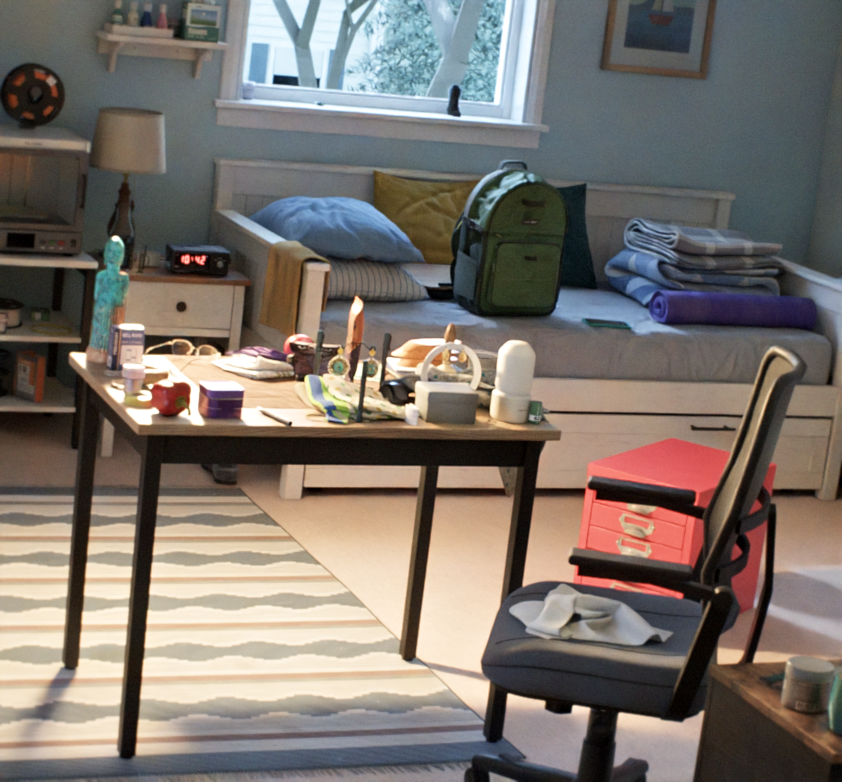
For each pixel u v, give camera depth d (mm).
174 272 6841
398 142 7595
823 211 8270
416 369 4825
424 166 7656
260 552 6024
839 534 6966
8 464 6620
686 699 3974
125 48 7116
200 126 7302
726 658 5603
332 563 6020
